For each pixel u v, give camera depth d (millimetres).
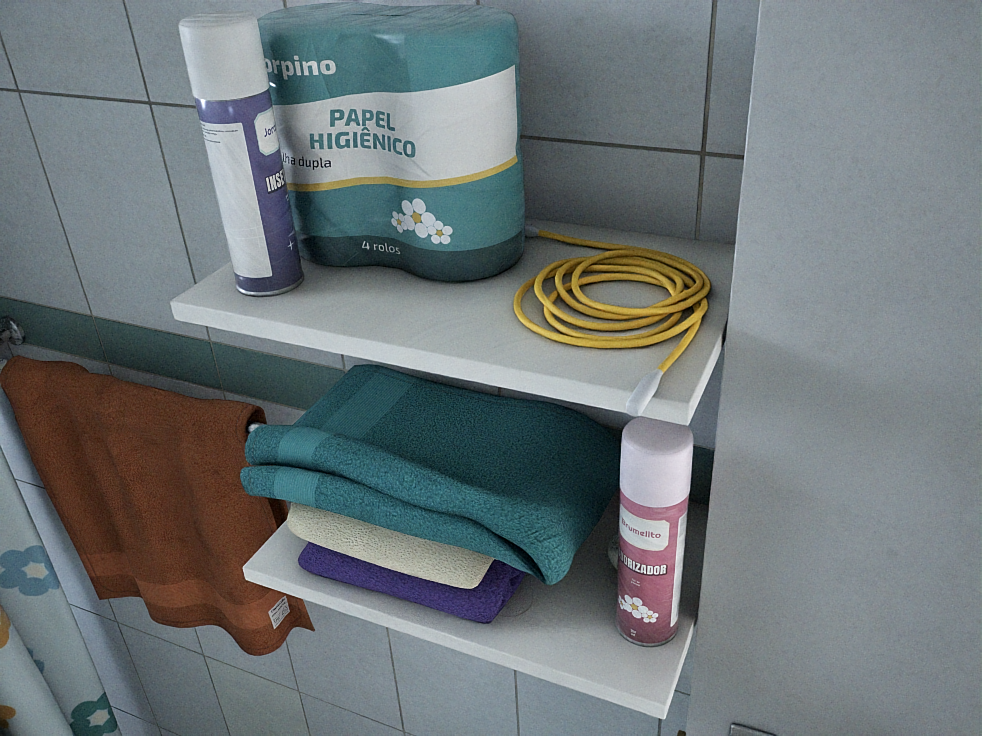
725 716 845
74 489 1261
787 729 821
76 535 1311
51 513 1519
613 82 740
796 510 694
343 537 828
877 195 551
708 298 686
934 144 524
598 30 724
